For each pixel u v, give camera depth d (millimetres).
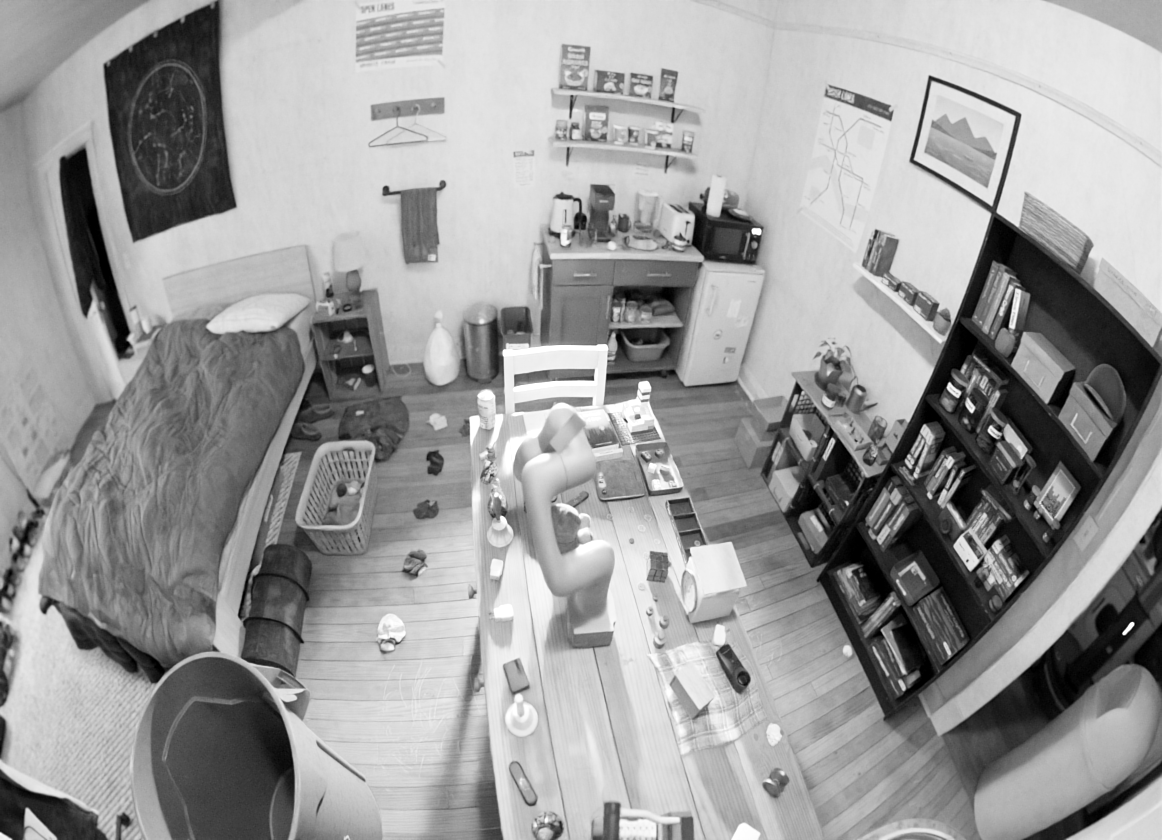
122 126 1353
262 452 1730
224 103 1702
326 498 2136
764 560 2170
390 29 1871
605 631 1013
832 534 1976
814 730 1499
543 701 937
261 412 1777
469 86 2208
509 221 2758
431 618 1773
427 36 1964
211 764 758
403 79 2069
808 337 2532
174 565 1077
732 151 2808
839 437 1885
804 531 2278
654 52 2322
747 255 2778
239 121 1812
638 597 1171
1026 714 1288
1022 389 1101
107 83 1114
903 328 1777
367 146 2222
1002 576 1085
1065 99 661
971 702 1223
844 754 1399
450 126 2314
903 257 1720
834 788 1294
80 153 1556
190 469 1344
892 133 1628
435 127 2290
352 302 2536
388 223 2533
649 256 2572
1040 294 975
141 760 480
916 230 1610
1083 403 696
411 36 1934
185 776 624
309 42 1739
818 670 1710
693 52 2358
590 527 1331
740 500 2467
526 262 2951
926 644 1328
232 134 1834
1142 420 558
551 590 897
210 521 1247
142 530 1054
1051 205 871
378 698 1463
